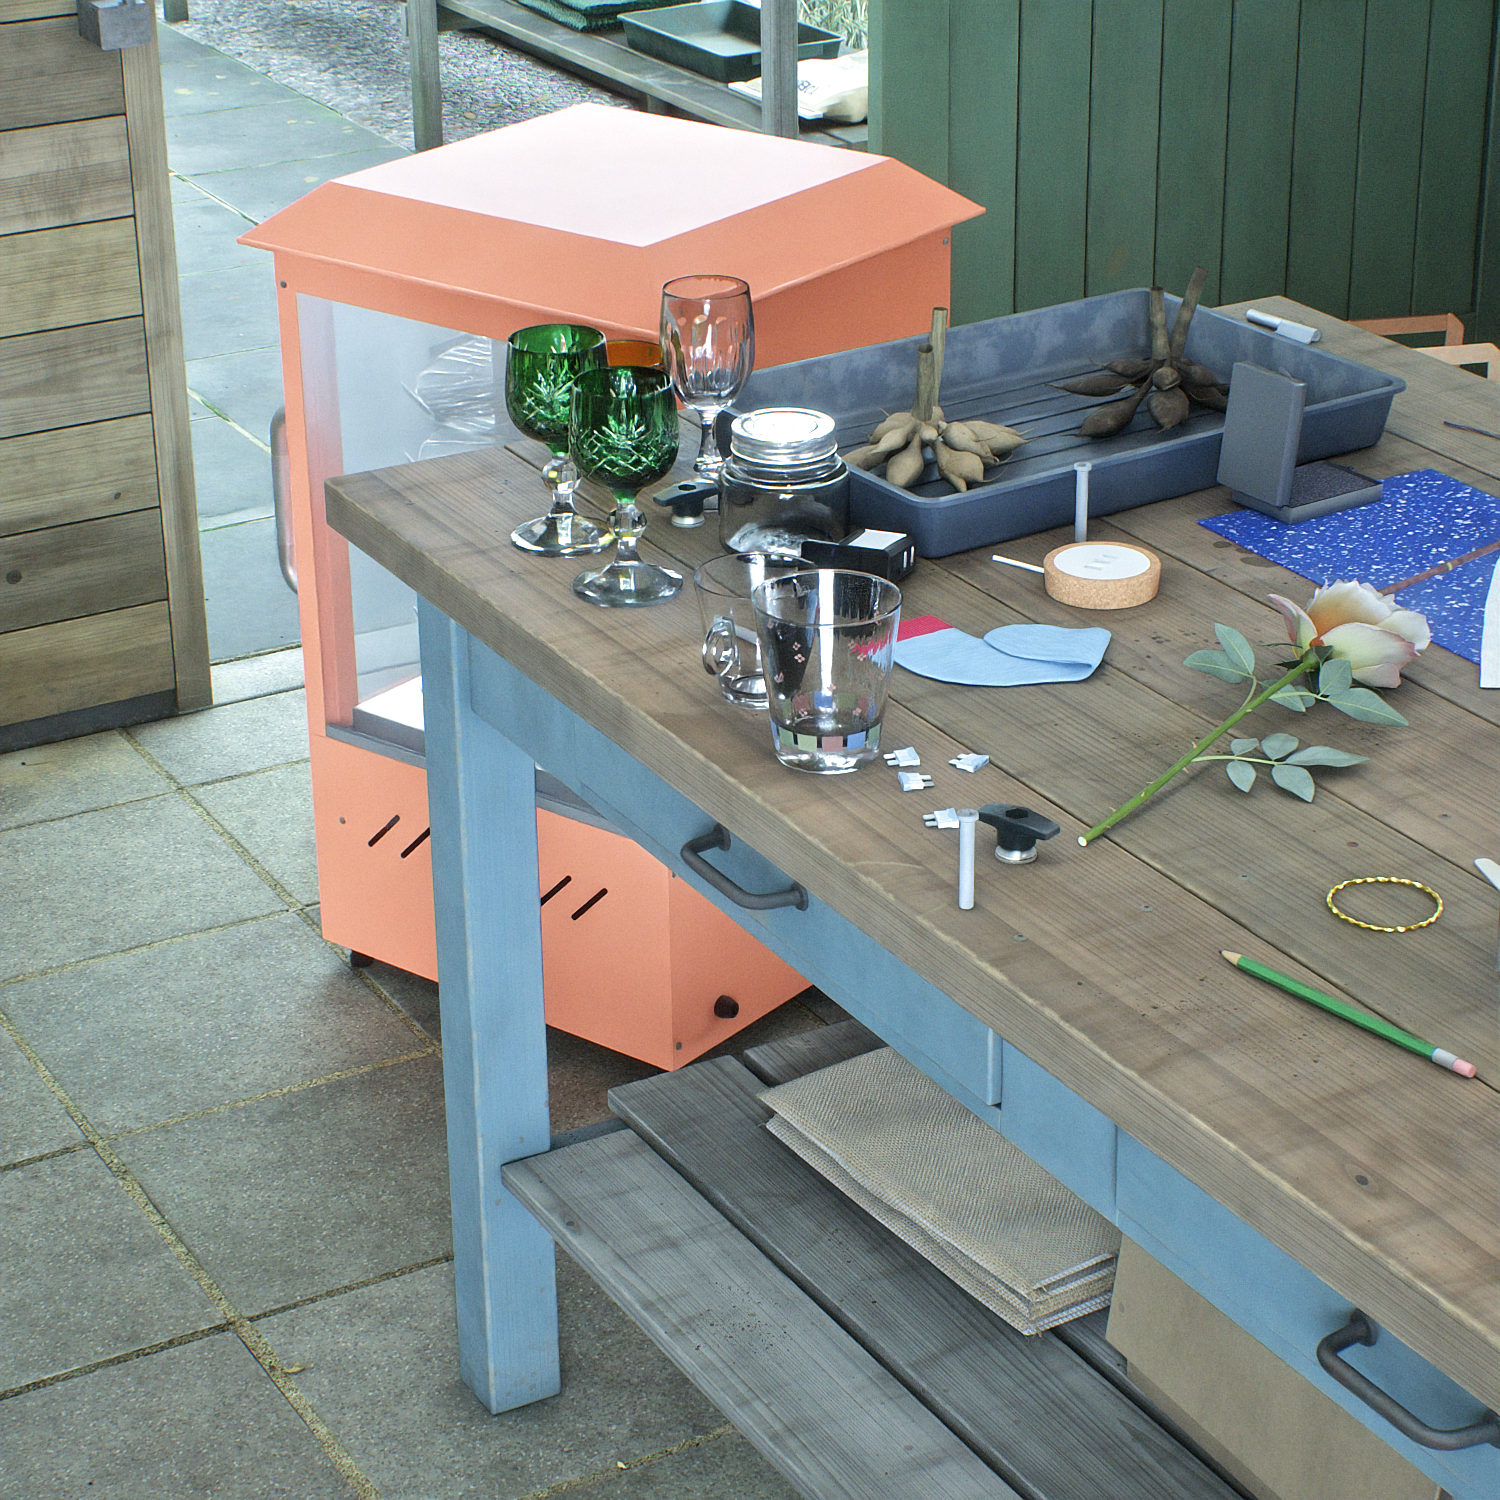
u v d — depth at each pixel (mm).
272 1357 2947
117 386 4013
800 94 5594
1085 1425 2435
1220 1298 1853
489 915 2680
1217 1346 2335
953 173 4431
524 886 2687
